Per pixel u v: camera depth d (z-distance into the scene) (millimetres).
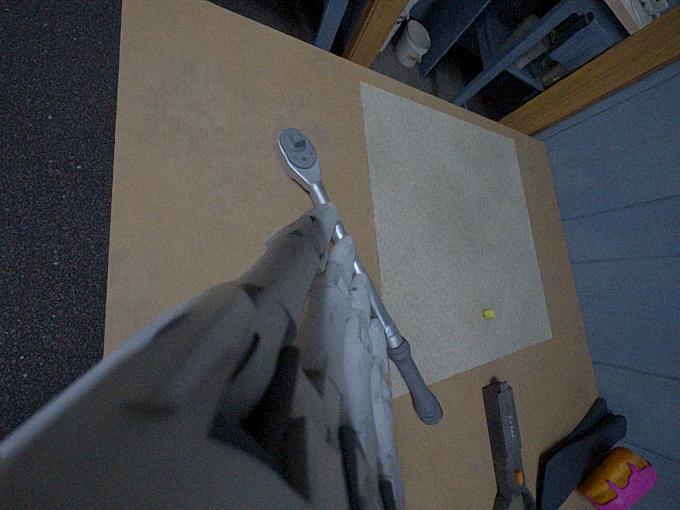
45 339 705
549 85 1681
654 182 350
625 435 365
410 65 1692
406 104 291
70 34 847
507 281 330
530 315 343
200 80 187
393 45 1668
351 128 249
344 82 255
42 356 697
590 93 397
